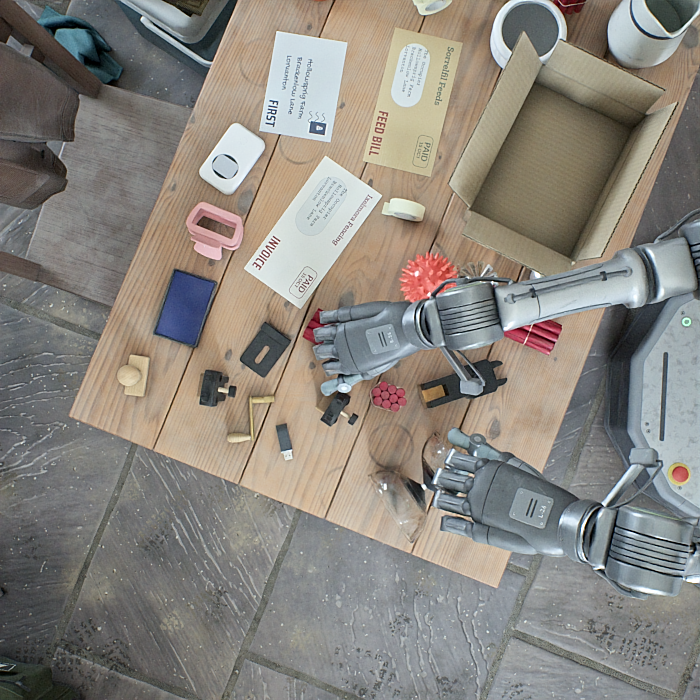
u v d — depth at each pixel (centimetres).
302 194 140.4
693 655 210.5
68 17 214.3
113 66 217.4
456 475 101.6
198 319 138.7
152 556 212.9
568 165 139.7
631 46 130.6
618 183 129.7
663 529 85.3
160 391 139.4
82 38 210.9
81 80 163.9
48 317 216.2
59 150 217.6
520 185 139.7
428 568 212.0
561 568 211.4
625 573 86.1
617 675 210.5
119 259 170.1
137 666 211.9
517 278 139.5
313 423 138.9
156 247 140.4
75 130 171.3
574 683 210.2
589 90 133.7
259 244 140.2
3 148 132.3
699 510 186.2
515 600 211.5
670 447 186.8
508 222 139.4
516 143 139.9
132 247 170.2
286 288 139.8
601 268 109.4
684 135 215.8
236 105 141.3
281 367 139.3
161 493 213.5
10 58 129.6
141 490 213.6
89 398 139.5
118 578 212.9
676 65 140.6
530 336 135.3
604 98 133.9
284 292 139.8
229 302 139.9
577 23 141.1
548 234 139.2
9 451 214.6
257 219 140.4
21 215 216.9
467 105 140.8
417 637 211.3
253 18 141.8
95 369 139.7
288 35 141.6
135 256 140.4
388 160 140.4
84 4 219.1
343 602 211.9
